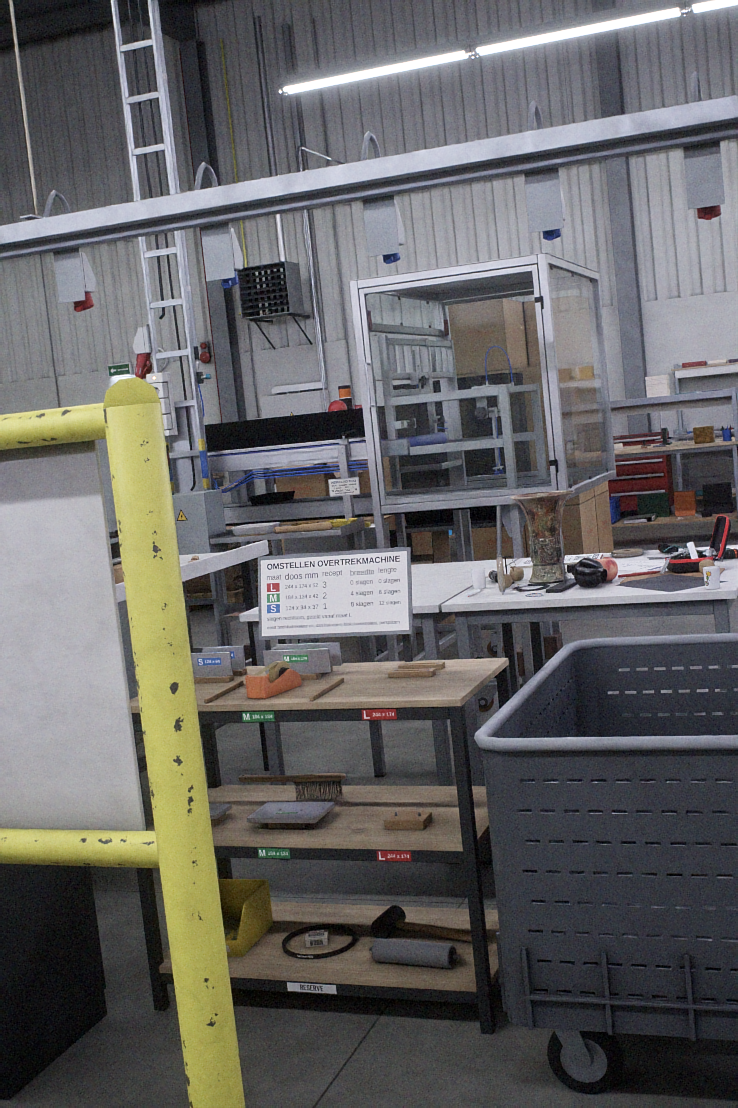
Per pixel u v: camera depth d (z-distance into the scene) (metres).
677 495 12.254
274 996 3.354
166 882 0.967
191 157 16.211
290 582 3.512
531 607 3.964
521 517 6.251
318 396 15.779
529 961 2.609
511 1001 2.645
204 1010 0.970
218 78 16.025
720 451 11.950
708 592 3.777
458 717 2.955
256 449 6.801
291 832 3.208
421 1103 2.759
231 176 16.133
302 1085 2.886
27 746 1.591
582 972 2.574
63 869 3.200
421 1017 3.153
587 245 14.725
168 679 0.946
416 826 3.122
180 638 0.952
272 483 7.336
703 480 14.621
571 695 3.427
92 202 16.838
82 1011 3.243
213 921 0.972
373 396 6.216
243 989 3.415
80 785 1.571
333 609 3.461
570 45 14.505
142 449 0.930
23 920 3.038
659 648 3.443
